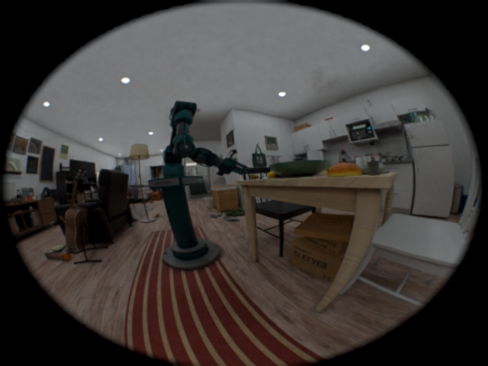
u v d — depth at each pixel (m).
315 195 0.336
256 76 1.266
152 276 0.525
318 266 0.509
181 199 0.805
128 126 2.163
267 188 0.551
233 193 2.428
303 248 0.613
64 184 1.220
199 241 0.928
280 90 1.652
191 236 0.832
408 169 0.794
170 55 0.584
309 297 0.345
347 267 0.210
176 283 0.500
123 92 0.988
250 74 1.214
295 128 2.783
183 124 0.451
